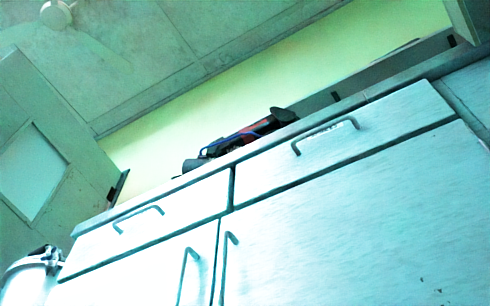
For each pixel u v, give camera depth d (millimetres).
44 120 2071
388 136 612
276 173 696
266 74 2472
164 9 2811
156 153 2457
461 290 385
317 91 1552
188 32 2876
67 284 788
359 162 603
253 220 632
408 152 564
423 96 641
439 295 393
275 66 2494
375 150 613
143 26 2882
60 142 2104
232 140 1203
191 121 2545
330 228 534
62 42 2991
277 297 495
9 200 1684
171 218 768
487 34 630
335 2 2695
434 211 468
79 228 948
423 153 547
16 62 2075
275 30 2818
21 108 1968
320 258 505
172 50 2952
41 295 1020
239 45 2892
